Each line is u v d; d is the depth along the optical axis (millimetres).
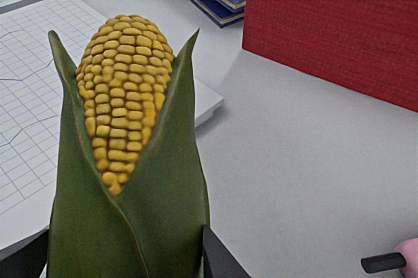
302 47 270
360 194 208
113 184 95
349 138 238
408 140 236
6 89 258
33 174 207
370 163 224
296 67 287
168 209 101
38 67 276
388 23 221
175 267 102
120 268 92
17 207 192
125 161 98
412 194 208
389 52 233
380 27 225
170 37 325
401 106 256
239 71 290
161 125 102
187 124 114
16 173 207
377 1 216
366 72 253
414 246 166
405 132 241
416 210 201
